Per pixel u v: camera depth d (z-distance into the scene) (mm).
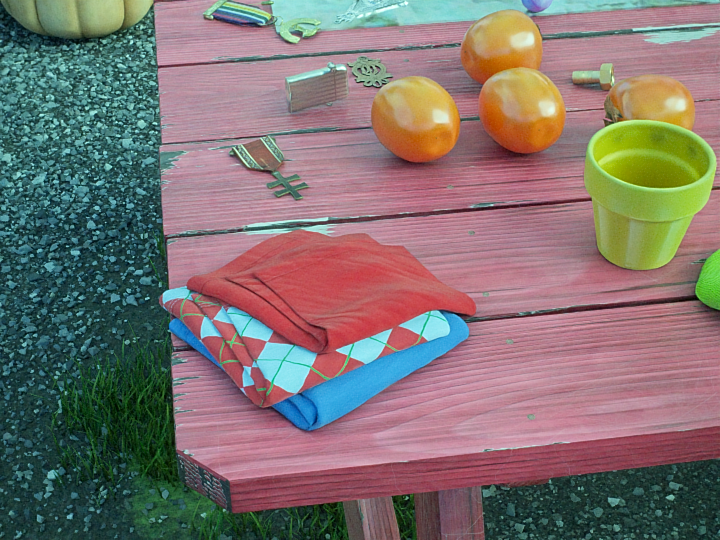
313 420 944
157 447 1838
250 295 1011
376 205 1165
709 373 999
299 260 1049
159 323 2108
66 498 1824
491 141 1245
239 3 1443
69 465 1871
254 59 1366
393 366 980
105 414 1934
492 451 938
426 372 999
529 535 1776
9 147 2497
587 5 1449
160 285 2176
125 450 1894
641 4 1451
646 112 1171
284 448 938
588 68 1349
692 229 1139
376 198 1173
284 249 1084
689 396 980
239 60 1364
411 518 1798
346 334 958
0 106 2603
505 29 1267
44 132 2538
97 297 2157
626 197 1031
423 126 1163
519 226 1141
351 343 963
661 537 1773
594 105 1294
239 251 1113
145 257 2239
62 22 2701
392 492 949
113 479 1837
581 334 1033
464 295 1046
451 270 1094
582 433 951
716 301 1044
